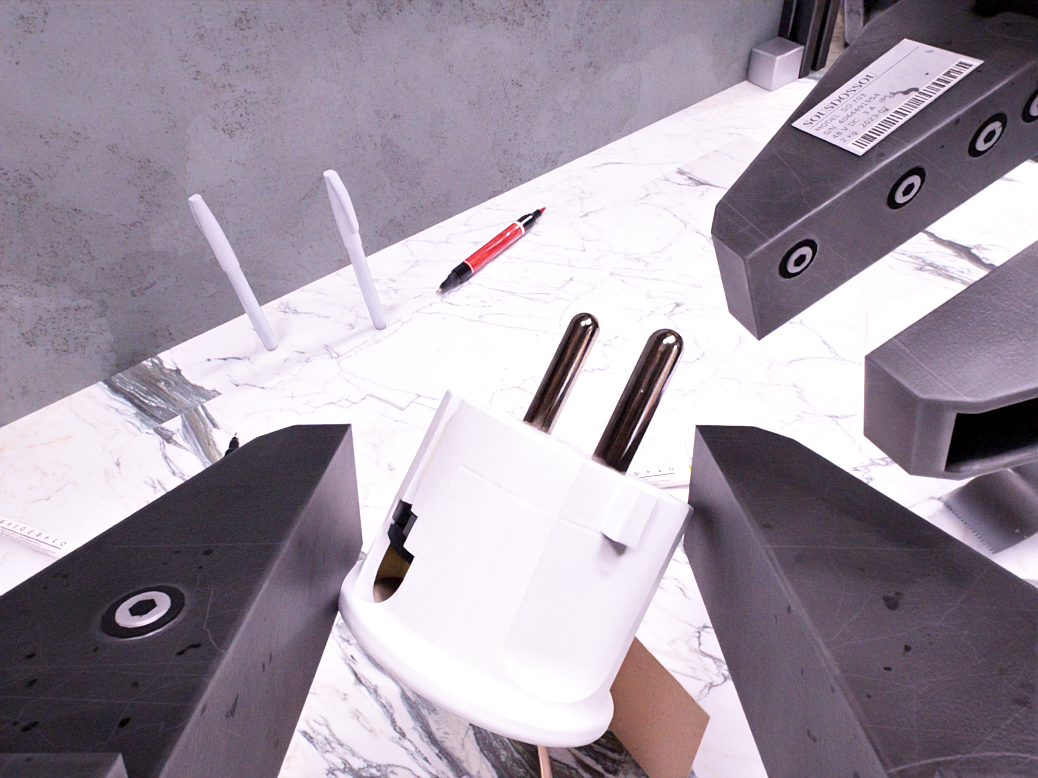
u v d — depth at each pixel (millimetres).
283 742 86
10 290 466
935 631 71
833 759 65
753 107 706
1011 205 559
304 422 489
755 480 100
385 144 555
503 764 329
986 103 121
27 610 76
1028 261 100
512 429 101
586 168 666
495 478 100
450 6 516
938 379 96
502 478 100
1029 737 59
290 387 513
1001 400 92
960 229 547
